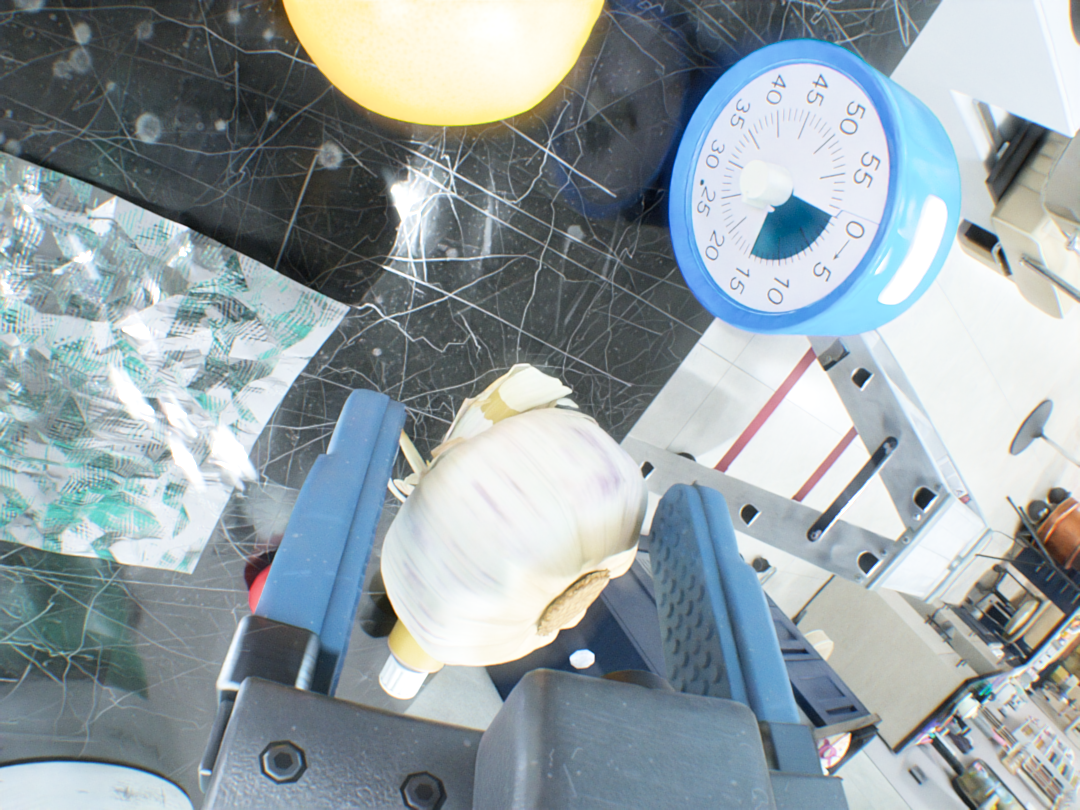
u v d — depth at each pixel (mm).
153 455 204
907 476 1025
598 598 1448
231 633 266
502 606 120
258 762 60
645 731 58
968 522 1156
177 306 181
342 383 225
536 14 118
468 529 120
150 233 166
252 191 176
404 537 126
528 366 144
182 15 143
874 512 2865
